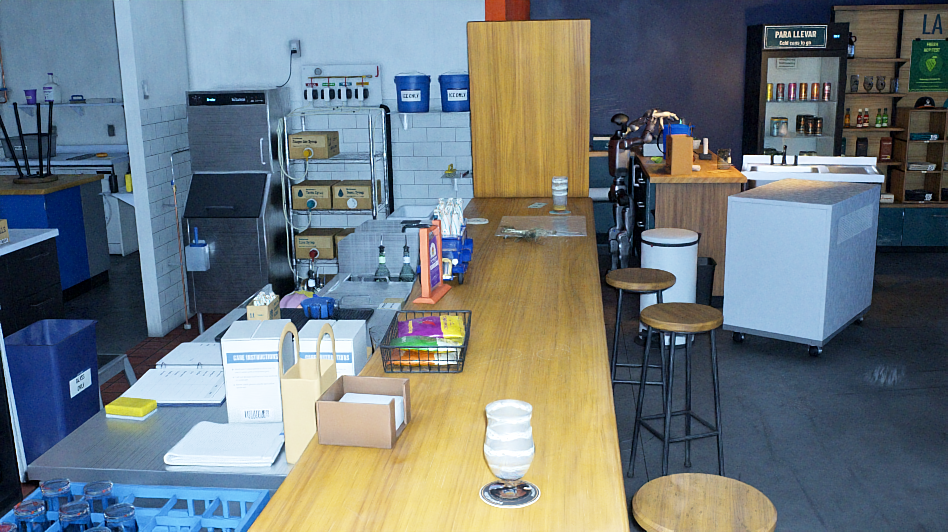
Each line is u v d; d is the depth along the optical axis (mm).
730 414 4556
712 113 8328
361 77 6263
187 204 5894
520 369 2119
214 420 2266
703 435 3656
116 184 5927
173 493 1901
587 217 4053
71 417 4024
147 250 5900
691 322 3516
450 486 1550
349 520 1442
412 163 6396
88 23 8744
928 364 5202
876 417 4473
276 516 1458
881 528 3434
